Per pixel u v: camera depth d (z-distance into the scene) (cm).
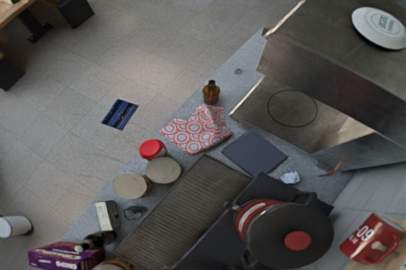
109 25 213.9
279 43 40.6
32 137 184.4
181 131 90.8
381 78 36.8
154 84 196.7
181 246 78.6
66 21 216.8
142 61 202.6
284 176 86.7
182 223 80.8
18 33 214.8
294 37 38.6
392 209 53.2
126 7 220.3
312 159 89.1
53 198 171.5
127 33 210.9
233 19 215.3
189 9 218.7
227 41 208.3
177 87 196.0
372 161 64.5
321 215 44.8
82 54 205.1
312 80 45.9
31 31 199.8
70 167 178.3
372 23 37.6
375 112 44.0
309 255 42.3
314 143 87.7
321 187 86.3
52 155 180.6
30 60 204.6
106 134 185.5
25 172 176.5
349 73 38.3
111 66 201.4
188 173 85.5
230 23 213.9
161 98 193.5
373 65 37.4
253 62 99.8
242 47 101.8
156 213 81.7
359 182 79.9
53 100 193.1
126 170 87.8
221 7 219.6
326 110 91.2
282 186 72.0
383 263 37.6
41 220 166.3
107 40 209.0
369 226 40.9
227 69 98.8
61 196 172.1
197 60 202.8
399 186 57.6
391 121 43.4
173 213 83.4
